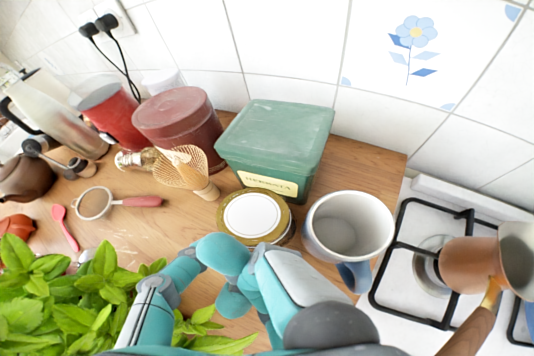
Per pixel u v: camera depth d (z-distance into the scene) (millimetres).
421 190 289
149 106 220
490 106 151
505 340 136
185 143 224
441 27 115
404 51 155
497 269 116
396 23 133
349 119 282
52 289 99
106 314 75
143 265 169
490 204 235
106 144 377
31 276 92
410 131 245
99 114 251
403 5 114
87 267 143
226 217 174
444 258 190
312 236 148
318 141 164
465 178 261
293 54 219
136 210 288
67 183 348
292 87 273
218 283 216
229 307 89
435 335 172
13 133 611
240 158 176
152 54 313
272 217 169
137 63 357
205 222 264
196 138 226
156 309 63
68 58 441
